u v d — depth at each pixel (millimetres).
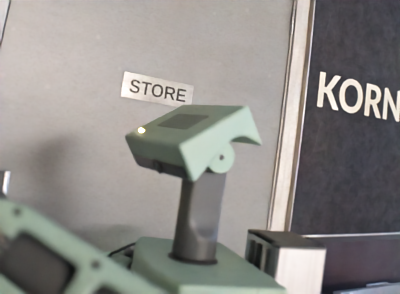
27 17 1222
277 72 1618
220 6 1532
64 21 1272
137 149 786
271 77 1603
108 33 1333
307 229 1584
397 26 1940
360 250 1719
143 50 1381
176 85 1418
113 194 1284
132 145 797
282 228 1540
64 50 1263
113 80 1324
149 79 1377
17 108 1182
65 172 1225
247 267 739
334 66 1725
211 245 737
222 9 1534
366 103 1793
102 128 1292
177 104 1413
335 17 1755
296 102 1626
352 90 1761
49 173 1203
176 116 811
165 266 682
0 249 269
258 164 1538
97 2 1326
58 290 265
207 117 741
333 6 1756
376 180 1782
